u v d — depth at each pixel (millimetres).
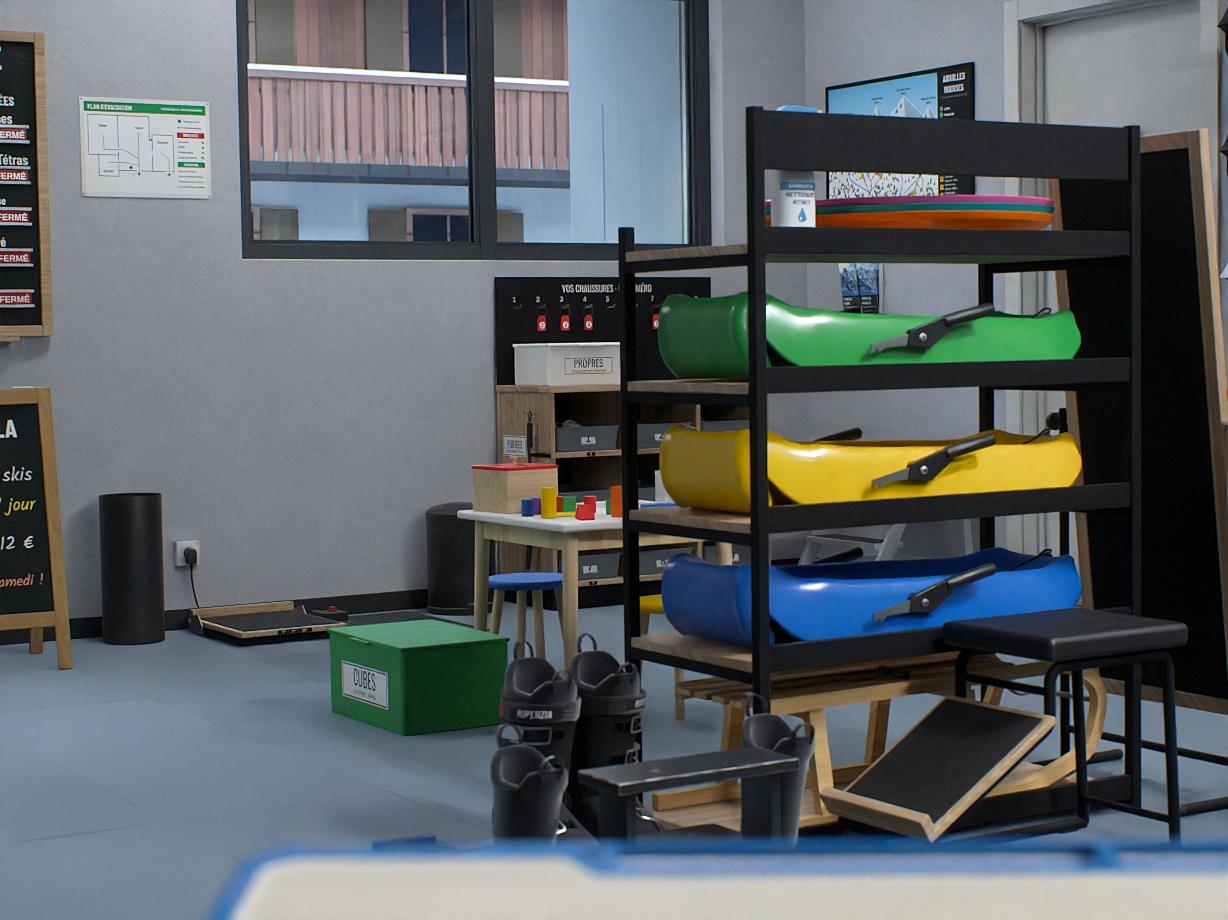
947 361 4118
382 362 7704
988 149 4105
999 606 4222
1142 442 4561
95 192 7133
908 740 3984
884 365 3990
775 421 8612
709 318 4007
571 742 3893
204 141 7322
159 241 7258
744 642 4020
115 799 4636
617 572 7797
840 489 4003
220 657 6688
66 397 7114
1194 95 7002
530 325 7970
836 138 3916
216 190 7355
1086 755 4376
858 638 3983
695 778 3343
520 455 7793
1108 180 4274
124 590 6971
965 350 4147
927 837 3686
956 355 4132
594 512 5790
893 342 4026
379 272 7684
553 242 8158
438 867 886
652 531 4149
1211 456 4399
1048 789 4244
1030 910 826
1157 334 4479
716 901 842
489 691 5429
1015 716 3877
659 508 4246
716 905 837
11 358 7014
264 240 7552
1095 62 7376
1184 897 836
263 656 6695
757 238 3825
